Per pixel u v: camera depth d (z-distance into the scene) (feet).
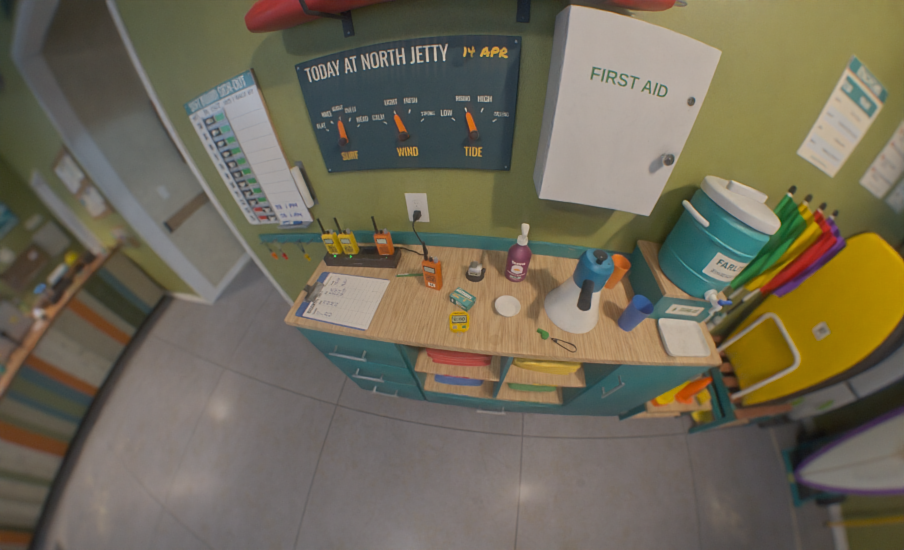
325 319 2.517
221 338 5.667
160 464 3.218
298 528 3.047
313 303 2.666
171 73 1.355
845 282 1.191
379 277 2.915
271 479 3.559
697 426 3.618
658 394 2.901
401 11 1.260
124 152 2.887
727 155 1.550
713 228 1.508
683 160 1.772
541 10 1.155
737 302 3.067
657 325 2.320
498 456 4.024
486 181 2.476
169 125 1.840
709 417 3.718
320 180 2.658
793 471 2.463
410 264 3.042
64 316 2.905
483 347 2.290
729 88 1.108
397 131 2.086
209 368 5.031
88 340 3.695
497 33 1.353
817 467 1.927
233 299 6.650
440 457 4.045
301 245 3.471
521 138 2.046
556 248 2.965
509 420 4.449
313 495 3.476
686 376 2.326
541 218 2.730
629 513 3.076
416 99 1.826
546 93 1.661
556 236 2.894
